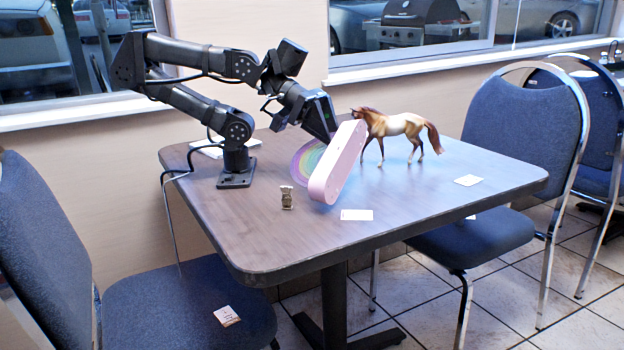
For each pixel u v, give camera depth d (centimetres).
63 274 82.2
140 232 137.4
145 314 99.8
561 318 160.1
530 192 93.2
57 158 118.7
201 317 98.1
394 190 91.3
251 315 98.2
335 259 71.8
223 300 103.3
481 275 185.8
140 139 127.6
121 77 90.4
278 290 172.9
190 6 121.9
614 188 151.4
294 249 71.3
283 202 84.6
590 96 147.5
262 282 66.6
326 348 134.3
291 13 136.9
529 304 167.6
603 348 146.0
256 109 142.2
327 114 94.9
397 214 81.3
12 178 81.2
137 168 130.1
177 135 132.5
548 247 137.2
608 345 147.1
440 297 173.3
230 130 95.5
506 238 126.8
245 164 100.9
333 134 95.8
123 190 130.3
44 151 116.6
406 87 169.9
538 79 163.2
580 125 125.2
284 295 175.1
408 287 180.1
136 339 92.5
